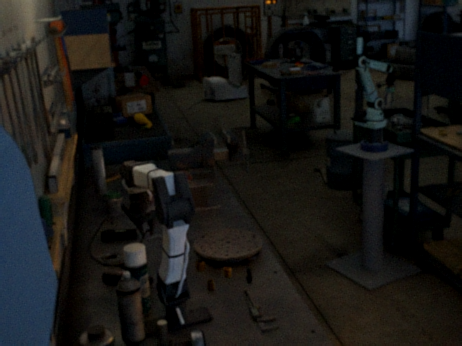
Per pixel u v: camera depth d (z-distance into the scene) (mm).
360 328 3314
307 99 9690
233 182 5848
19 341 289
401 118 4371
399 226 4230
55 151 2051
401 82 10770
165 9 11418
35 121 1803
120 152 3514
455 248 3924
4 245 292
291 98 7571
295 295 1881
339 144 5340
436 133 3764
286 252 4286
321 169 6105
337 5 12769
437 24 12605
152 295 1927
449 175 4081
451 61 3376
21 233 340
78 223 2555
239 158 3206
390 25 13176
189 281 2005
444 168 5936
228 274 2011
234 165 6396
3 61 1223
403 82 10759
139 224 1894
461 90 3312
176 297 1736
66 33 3362
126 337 1668
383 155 3608
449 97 3436
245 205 5246
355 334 3261
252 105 7894
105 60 3388
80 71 3450
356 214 4904
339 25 12342
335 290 3730
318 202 5210
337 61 12486
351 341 3200
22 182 374
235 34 11718
